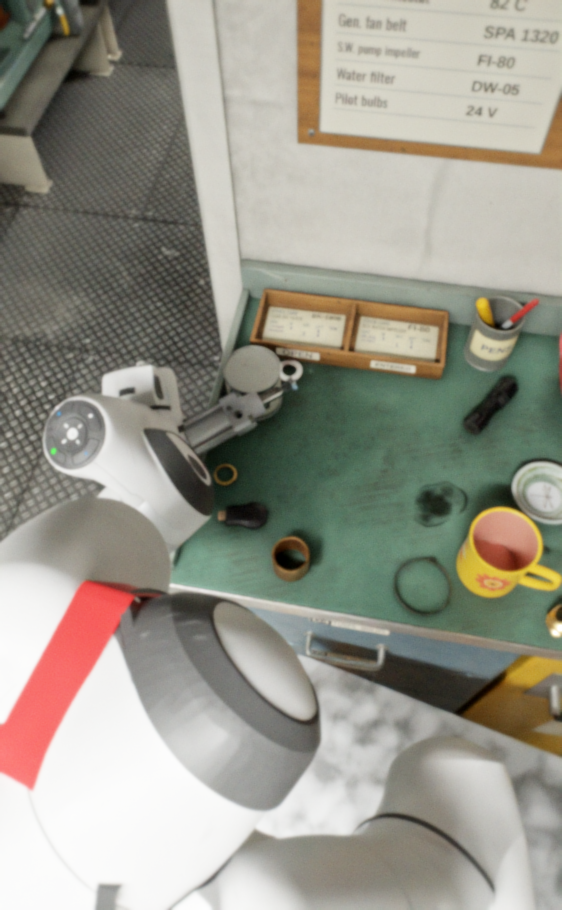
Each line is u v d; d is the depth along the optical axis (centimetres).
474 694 125.2
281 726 28.2
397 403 105.8
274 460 101.0
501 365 108.3
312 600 90.1
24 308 239.1
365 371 109.0
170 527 66.2
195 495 66.3
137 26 329.8
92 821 27.3
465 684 111.7
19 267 249.2
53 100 300.5
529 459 100.4
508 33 74.3
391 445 102.0
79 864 27.3
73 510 42.7
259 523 94.8
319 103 85.4
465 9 73.0
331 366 109.6
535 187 91.9
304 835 36.4
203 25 80.4
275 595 90.6
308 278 110.8
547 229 97.4
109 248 253.5
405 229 102.0
